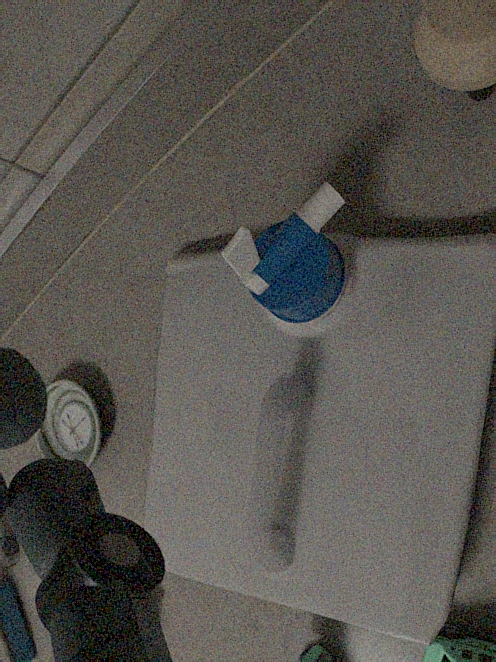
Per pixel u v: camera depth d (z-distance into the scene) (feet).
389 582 1.069
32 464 0.261
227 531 1.263
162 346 1.282
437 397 0.970
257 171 1.154
